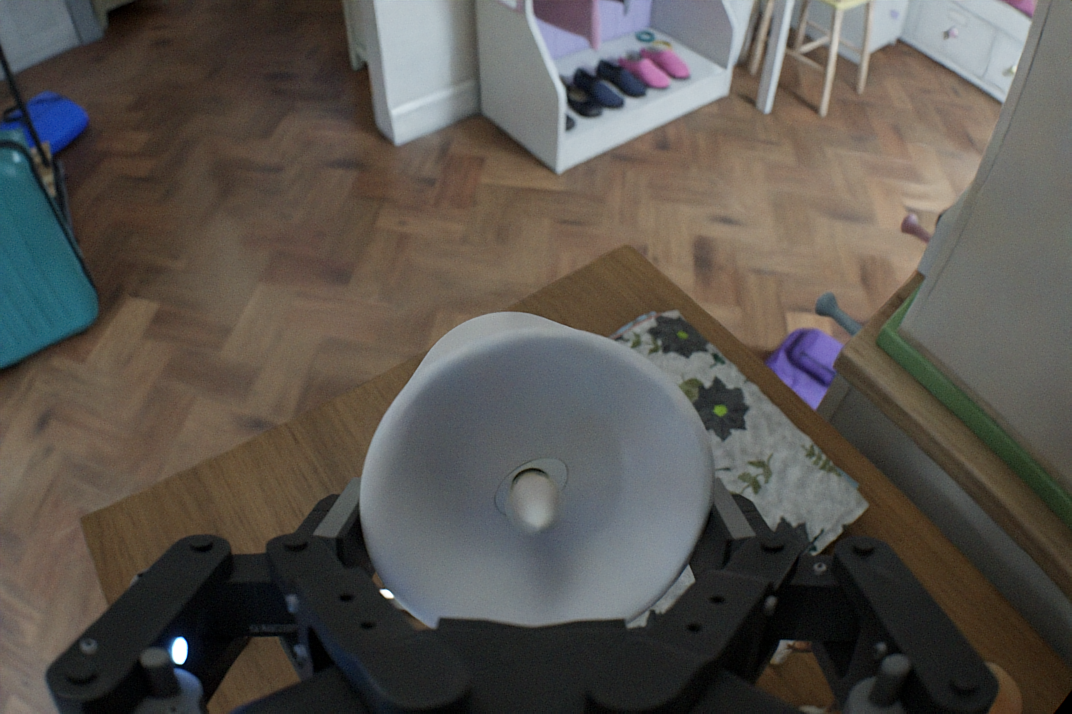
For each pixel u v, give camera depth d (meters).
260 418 1.353
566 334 0.145
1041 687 0.248
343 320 1.540
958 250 0.367
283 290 1.619
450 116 2.068
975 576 0.336
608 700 0.065
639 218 1.726
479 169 1.911
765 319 1.451
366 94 2.243
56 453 1.280
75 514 1.171
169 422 1.347
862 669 0.080
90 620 1.000
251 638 0.373
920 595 0.081
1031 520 0.320
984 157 0.326
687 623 0.084
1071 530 0.300
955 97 2.115
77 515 1.170
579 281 0.591
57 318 1.425
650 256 1.625
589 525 0.152
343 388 1.403
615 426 0.153
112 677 0.072
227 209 1.856
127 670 0.075
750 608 0.085
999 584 0.349
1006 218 0.323
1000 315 0.346
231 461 0.477
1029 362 0.329
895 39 2.405
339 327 1.526
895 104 2.079
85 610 1.014
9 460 1.258
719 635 0.079
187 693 0.081
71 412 1.363
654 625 0.084
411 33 1.838
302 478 0.466
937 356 0.408
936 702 0.055
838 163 1.847
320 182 1.914
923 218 1.647
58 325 1.437
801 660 0.329
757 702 0.068
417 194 1.848
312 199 1.862
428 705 0.066
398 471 0.143
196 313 1.577
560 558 0.150
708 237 1.658
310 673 0.100
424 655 0.077
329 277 1.642
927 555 0.361
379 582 0.405
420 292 1.590
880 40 2.271
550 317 0.564
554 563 0.150
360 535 0.142
